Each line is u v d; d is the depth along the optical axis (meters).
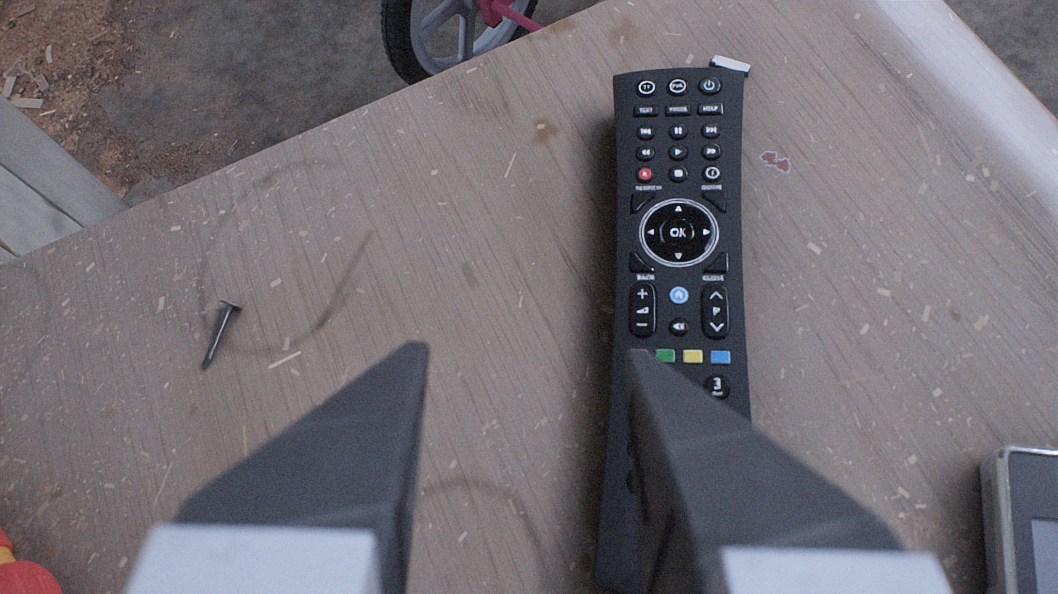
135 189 1.506
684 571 0.095
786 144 0.338
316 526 0.092
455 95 0.377
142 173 1.520
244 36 1.630
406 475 0.110
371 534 0.080
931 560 0.082
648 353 0.142
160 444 0.326
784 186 0.330
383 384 0.126
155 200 0.380
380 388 0.125
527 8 1.445
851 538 0.094
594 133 0.356
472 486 0.298
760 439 0.115
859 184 0.325
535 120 0.364
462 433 0.307
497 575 0.283
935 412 0.283
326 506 0.096
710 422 0.119
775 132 0.341
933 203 0.316
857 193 0.323
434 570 0.288
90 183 1.154
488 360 0.318
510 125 0.365
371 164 0.368
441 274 0.338
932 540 0.266
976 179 0.318
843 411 0.288
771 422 0.291
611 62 0.371
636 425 0.133
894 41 0.351
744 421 0.120
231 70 1.596
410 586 0.287
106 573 0.307
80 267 0.370
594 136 0.355
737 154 0.315
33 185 0.985
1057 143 0.319
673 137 0.321
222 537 0.079
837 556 0.081
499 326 0.324
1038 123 0.324
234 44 1.625
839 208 0.322
